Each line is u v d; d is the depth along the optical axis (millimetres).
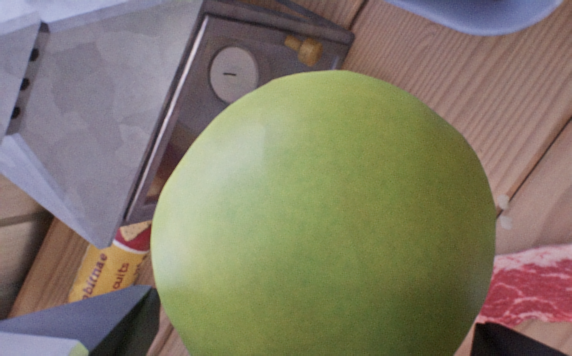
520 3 251
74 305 124
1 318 624
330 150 113
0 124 251
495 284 384
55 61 258
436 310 114
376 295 108
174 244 119
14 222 554
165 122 285
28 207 566
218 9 281
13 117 260
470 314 123
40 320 114
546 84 372
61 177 276
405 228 111
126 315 122
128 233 468
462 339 125
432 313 114
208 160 120
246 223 110
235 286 110
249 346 114
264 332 110
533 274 374
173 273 120
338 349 110
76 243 542
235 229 110
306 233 107
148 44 261
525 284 377
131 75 265
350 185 110
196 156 124
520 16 246
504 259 381
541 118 375
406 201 112
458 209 119
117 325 116
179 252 117
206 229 113
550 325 382
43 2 259
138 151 277
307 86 126
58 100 264
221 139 122
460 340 124
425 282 112
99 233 288
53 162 273
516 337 132
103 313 121
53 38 255
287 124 117
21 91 257
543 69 372
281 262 107
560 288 367
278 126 117
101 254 475
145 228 470
